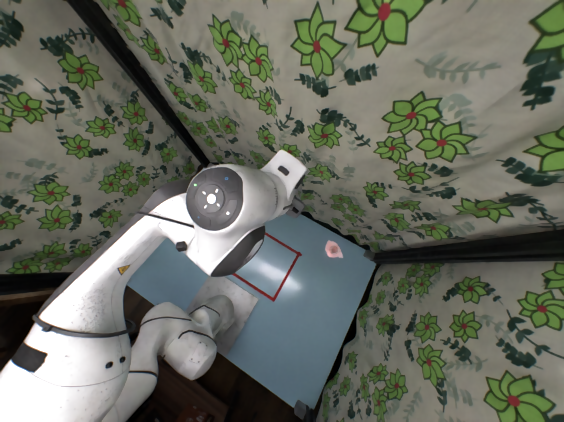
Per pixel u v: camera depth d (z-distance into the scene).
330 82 0.303
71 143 0.541
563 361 0.268
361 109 0.322
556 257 0.306
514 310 0.348
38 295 1.500
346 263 0.929
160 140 0.783
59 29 0.424
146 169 0.797
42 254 0.612
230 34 0.330
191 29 0.374
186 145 0.883
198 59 0.431
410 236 0.632
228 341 0.819
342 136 0.403
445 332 0.451
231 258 0.235
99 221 0.734
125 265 0.241
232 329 0.832
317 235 0.971
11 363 0.168
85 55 0.478
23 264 0.595
